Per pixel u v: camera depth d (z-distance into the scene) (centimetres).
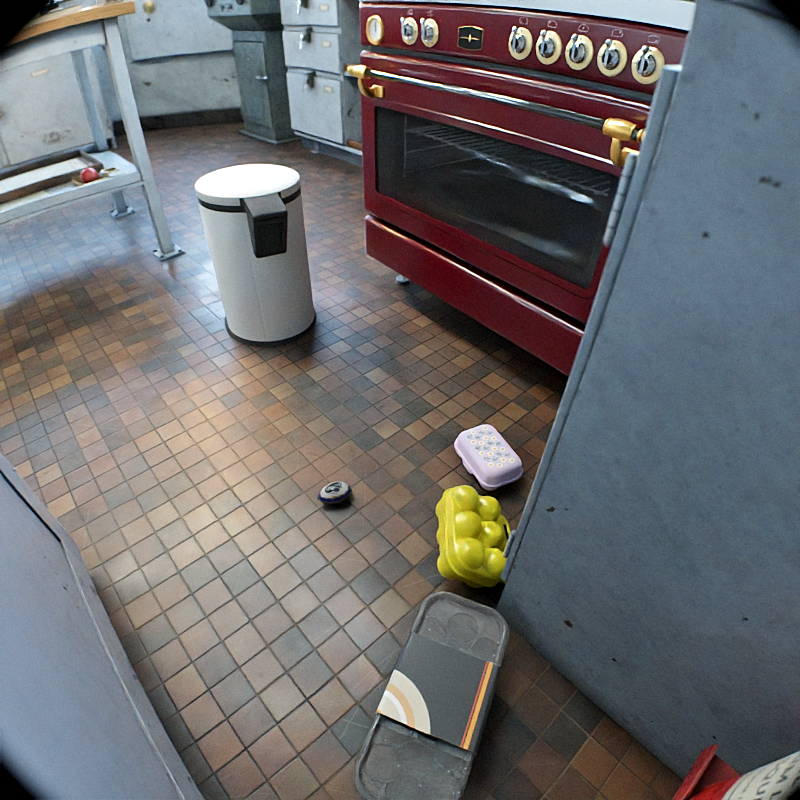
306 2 216.7
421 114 106.2
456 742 59.0
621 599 53.5
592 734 66.0
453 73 94.4
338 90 233.2
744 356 31.5
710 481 38.0
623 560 50.3
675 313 34.0
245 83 288.1
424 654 67.5
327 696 69.6
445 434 110.6
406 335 139.8
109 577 81.8
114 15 116.8
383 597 81.7
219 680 70.3
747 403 32.8
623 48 67.5
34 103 248.4
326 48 224.2
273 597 80.9
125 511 92.3
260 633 76.2
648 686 57.0
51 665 38.8
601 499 48.7
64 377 122.1
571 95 78.0
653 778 61.0
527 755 64.0
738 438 34.5
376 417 114.2
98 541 87.0
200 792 58.7
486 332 142.1
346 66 224.7
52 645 42.1
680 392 36.6
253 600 80.4
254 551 87.3
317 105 251.0
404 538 90.3
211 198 105.9
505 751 64.4
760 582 38.2
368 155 128.2
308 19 222.8
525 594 69.4
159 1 272.7
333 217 204.0
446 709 62.0
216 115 337.6
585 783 61.1
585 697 70.0
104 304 149.5
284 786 60.2
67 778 27.3
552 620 67.1
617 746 64.6
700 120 26.6
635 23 64.7
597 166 80.4
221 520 91.9
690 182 28.9
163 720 65.3
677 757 59.1
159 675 70.1
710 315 32.1
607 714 67.8
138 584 81.2
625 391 40.5
